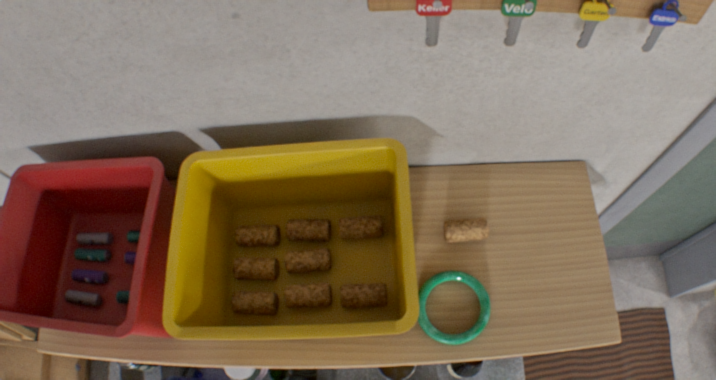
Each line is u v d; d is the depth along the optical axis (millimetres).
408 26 305
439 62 345
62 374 802
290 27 295
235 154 379
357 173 424
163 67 314
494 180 501
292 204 470
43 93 313
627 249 1779
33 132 363
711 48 330
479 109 410
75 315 408
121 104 348
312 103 383
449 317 436
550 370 1730
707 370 1732
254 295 411
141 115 368
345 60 334
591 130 456
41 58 275
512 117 426
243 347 414
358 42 317
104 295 420
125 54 293
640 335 1795
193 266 363
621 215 702
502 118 427
